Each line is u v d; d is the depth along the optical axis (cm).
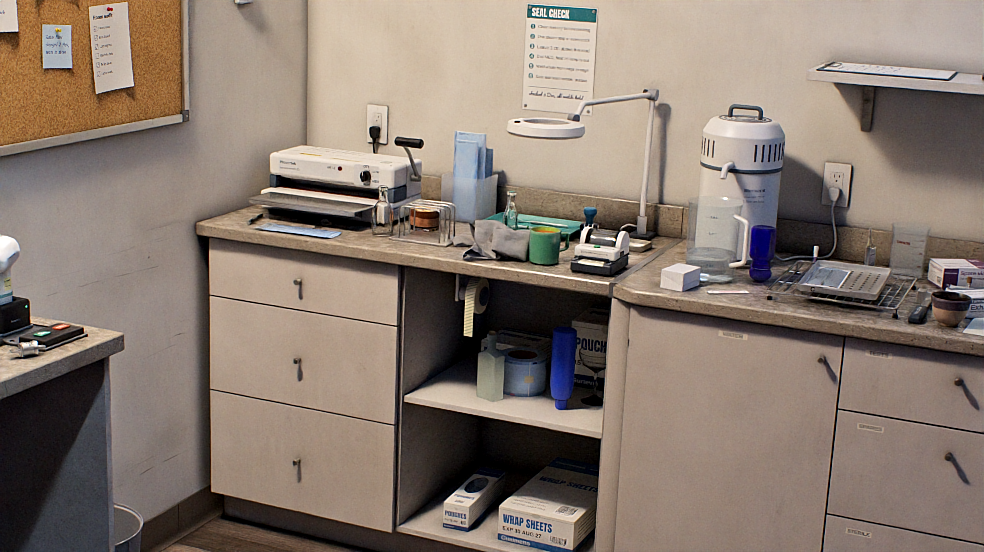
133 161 370.6
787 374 337.3
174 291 395.1
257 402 406.5
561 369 379.0
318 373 396.0
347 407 394.5
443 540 393.5
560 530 383.7
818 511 341.4
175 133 385.5
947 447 325.7
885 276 356.0
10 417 310.0
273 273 394.9
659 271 365.6
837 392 333.3
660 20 395.3
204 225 397.9
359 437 395.0
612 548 367.8
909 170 377.0
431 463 413.4
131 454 387.2
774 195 371.4
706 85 394.0
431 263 371.5
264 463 410.1
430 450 411.4
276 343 399.5
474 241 388.5
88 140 353.1
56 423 305.0
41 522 312.9
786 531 345.7
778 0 381.3
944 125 371.0
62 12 336.2
